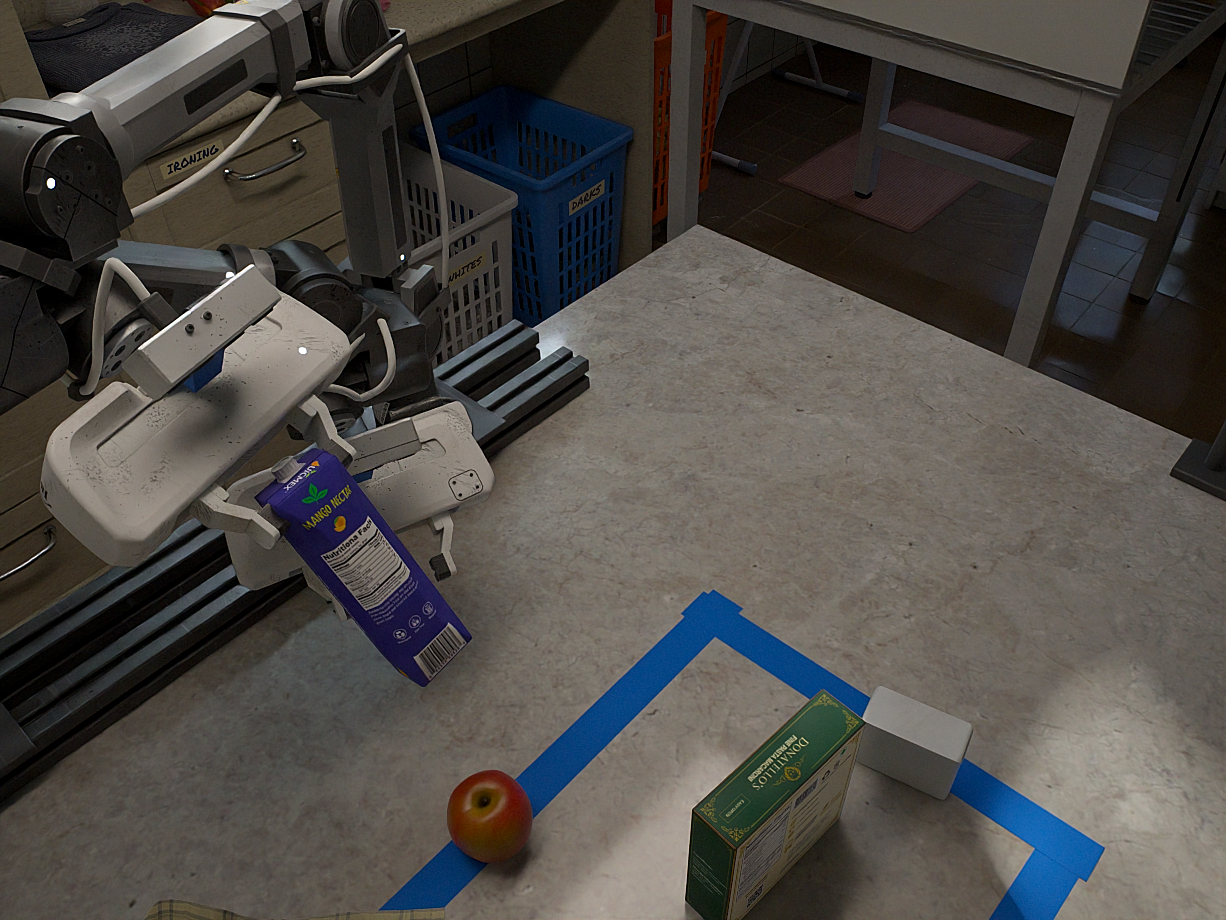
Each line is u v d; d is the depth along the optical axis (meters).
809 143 3.277
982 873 0.746
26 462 1.639
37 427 1.628
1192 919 0.719
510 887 0.745
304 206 1.723
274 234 1.702
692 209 2.327
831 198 3.015
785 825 0.679
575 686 0.869
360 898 0.740
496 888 0.744
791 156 3.216
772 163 3.185
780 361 1.184
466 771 0.813
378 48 0.764
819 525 0.998
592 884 0.745
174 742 0.836
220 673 0.884
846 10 1.774
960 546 0.975
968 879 0.743
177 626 0.871
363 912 0.732
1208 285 2.673
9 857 0.766
